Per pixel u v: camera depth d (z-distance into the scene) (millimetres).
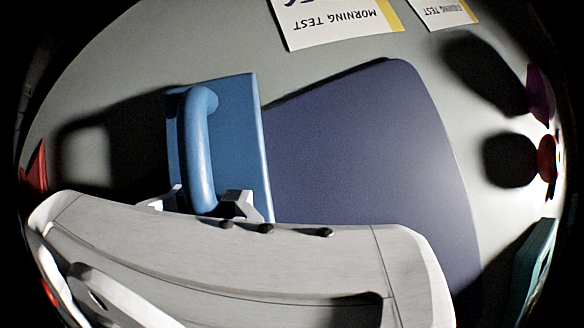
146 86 179
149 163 175
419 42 188
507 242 180
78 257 55
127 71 179
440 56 188
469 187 182
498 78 190
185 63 181
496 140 186
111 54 179
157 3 184
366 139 177
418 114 180
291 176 174
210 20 183
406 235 88
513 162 185
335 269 72
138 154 175
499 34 196
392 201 175
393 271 70
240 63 182
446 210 176
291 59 183
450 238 175
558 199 188
